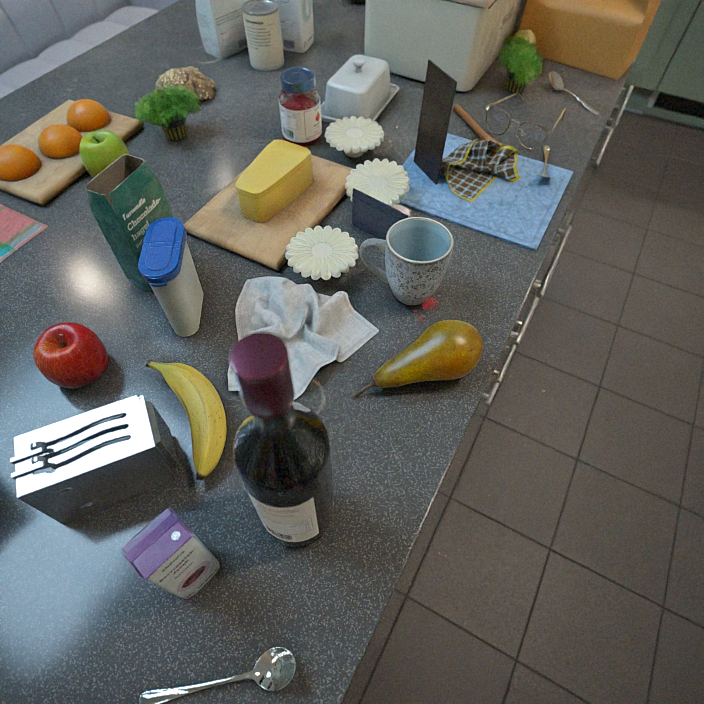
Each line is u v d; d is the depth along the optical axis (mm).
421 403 602
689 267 1995
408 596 1304
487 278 721
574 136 930
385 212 719
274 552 503
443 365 570
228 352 644
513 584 1320
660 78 2440
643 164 2389
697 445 1551
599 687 1191
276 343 284
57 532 513
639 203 2222
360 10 1244
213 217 771
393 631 1256
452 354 565
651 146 2474
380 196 769
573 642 1244
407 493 538
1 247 752
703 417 1608
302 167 772
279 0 1038
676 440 1561
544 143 916
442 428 583
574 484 1478
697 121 2550
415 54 997
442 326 579
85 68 1070
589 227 2129
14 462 467
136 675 443
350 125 879
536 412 1616
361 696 1180
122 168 622
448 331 571
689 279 1957
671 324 1827
